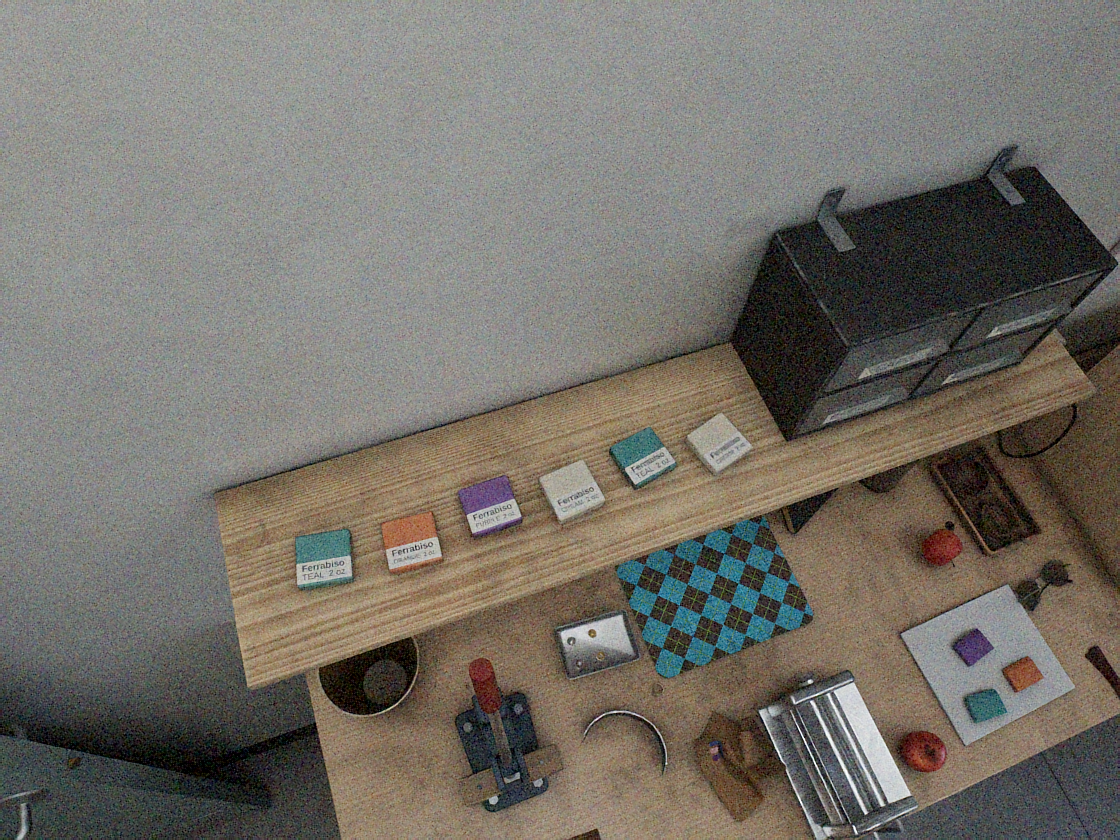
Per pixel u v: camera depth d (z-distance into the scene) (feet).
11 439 2.152
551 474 2.808
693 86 1.946
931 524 4.770
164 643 3.828
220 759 6.376
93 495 2.528
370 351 2.407
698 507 2.831
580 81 1.809
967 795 6.745
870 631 4.431
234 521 2.717
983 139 2.605
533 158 1.964
